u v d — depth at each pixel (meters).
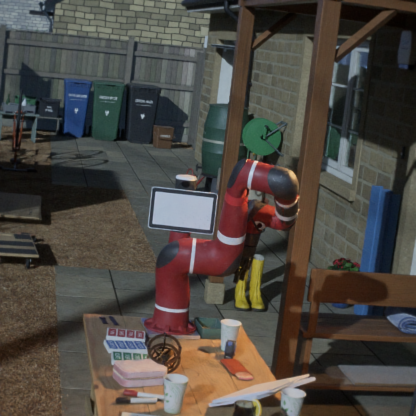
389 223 6.784
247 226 3.781
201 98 15.659
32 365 5.363
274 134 10.186
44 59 17.441
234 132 6.889
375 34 7.608
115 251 8.453
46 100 16.653
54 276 7.349
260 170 3.374
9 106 15.263
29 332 5.943
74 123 16.906
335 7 4.759
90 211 10.174
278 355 5.056
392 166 7.048
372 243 7.018
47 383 5.102
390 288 5.080
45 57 17.429
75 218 9.698
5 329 5.927
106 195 11.319
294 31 10.153
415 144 6.621
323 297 5.025
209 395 3.126
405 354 6.343
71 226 9.291
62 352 5.634
